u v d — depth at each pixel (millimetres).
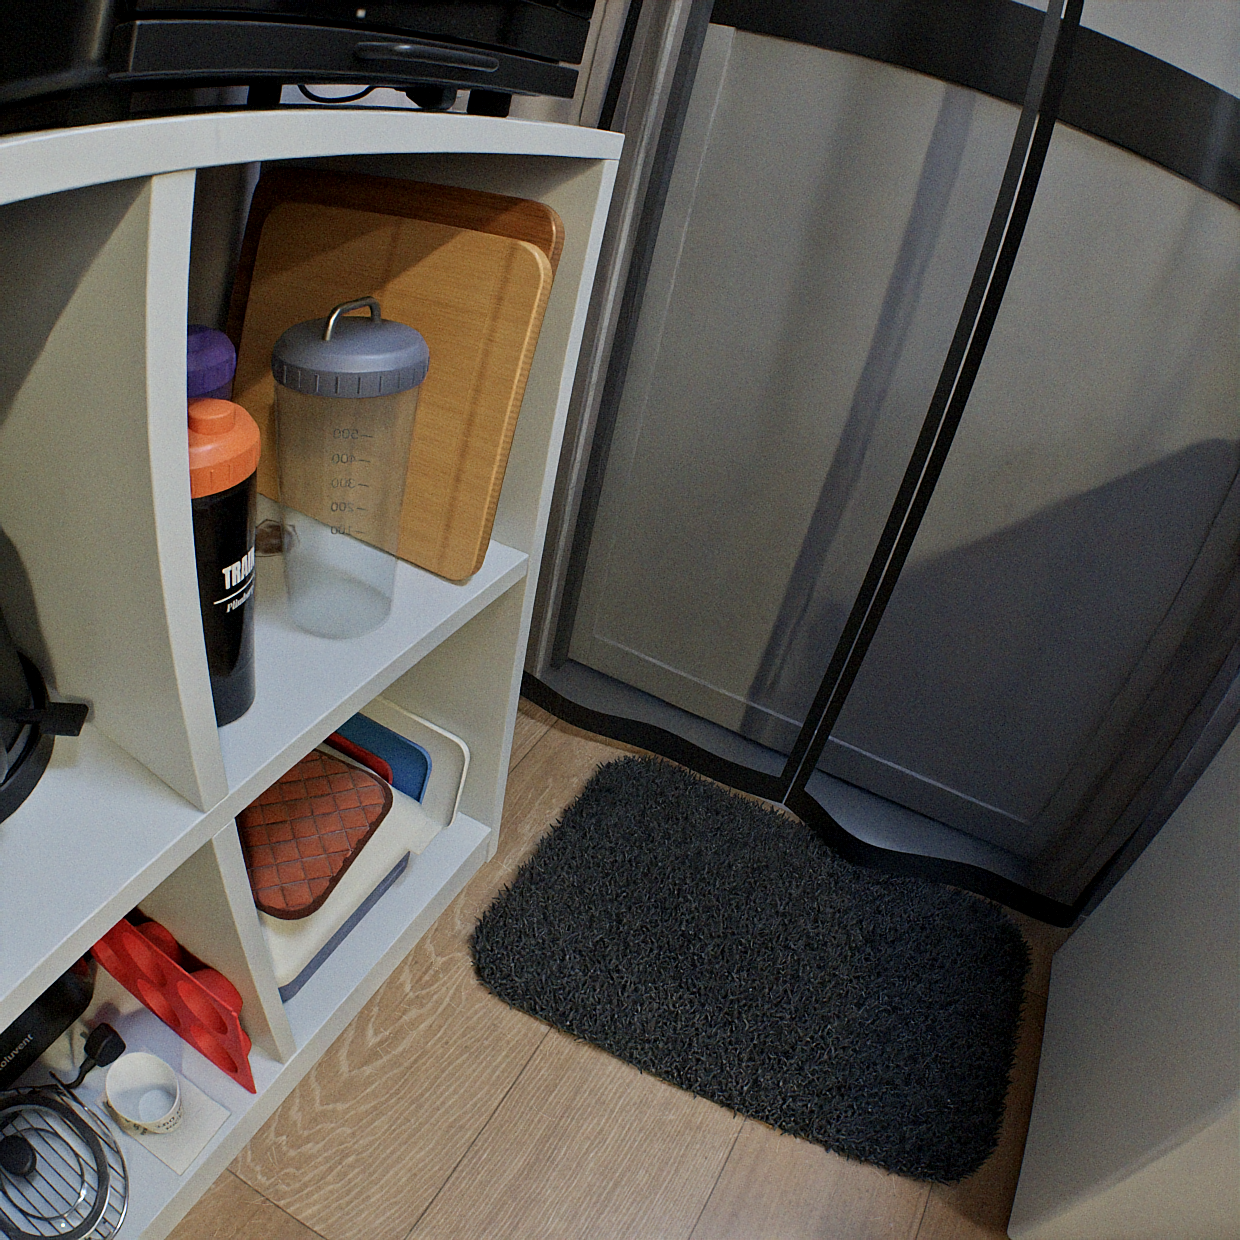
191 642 368
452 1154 663
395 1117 681
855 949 951
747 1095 766
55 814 390
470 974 840
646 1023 824
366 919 793
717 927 943
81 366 294
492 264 558
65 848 375
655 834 1046
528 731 1175
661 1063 786
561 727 1196
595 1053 791
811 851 1068
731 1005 860
